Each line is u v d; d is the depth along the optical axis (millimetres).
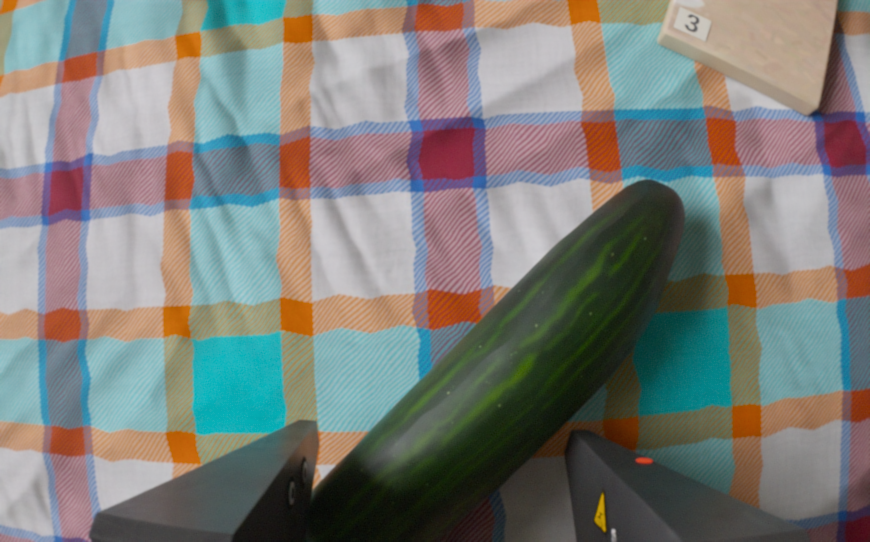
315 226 213
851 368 196
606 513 143
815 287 201
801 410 196
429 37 219
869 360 195
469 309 207
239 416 208
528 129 213
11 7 235
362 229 212
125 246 217
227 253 214
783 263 202
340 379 207
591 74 214
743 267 203
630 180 209
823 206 204
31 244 220
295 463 151
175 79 223
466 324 207
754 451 196
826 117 207
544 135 212
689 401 199
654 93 212
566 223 208
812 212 204
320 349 208
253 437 206
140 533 93
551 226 209
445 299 208
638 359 202
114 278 216
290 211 214
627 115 211
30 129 226
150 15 227
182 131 220
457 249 210
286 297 211
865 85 205
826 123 206
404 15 220
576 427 201
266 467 134
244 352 210
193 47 224
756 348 200
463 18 219
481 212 210
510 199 210
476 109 215
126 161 221
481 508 200
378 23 220
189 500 108
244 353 210
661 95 211
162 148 220
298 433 167
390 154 214
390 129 215
